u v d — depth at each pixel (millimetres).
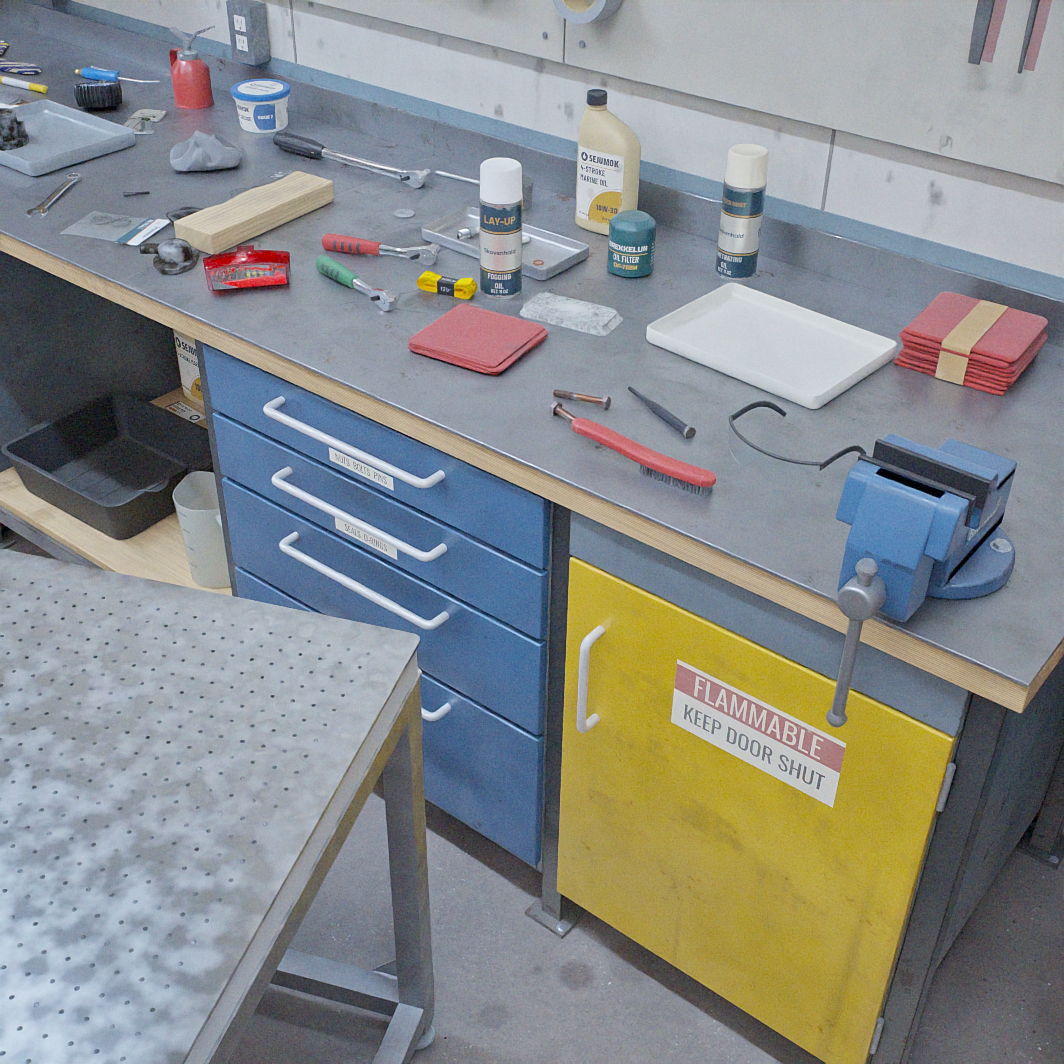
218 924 1243
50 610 1617
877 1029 1791
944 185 1991
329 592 2160
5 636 1577
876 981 1743
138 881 1283
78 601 1632
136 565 2701
